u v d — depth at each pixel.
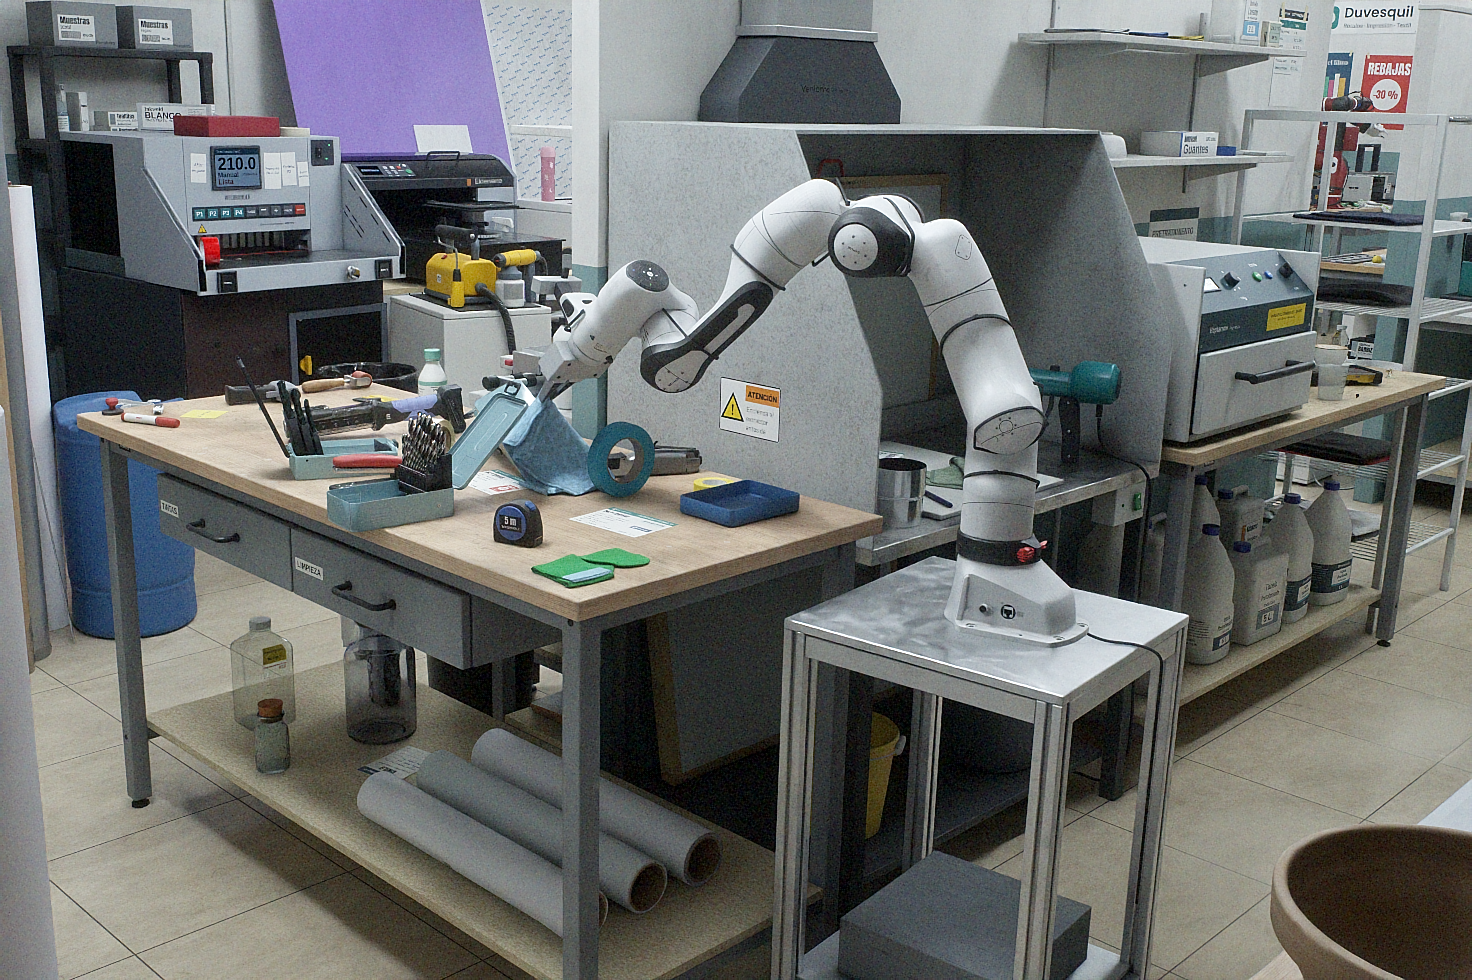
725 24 3.099
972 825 3.152
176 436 2.973
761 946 2.875
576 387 3.088
